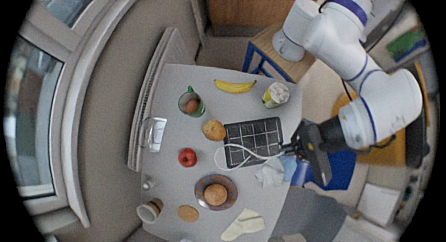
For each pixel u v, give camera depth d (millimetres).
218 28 1251
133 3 311
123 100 452
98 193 275
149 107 533
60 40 108
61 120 186
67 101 199
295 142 266
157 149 468
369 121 107
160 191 440
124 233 344
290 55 505
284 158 436
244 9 961
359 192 928
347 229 449
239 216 409
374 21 109
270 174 418
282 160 432
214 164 457
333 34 140
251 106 490
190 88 428
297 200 654
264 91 499
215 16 1069
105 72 319
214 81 490
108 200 322
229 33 1335
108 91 355
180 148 471
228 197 424
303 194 651
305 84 1264
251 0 842
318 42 168
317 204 572
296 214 635
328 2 125
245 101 494
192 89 464
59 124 176
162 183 446
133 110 534
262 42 564
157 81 559
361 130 120
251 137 467
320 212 514
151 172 455
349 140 141
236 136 470
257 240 379
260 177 431
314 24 168
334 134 172
